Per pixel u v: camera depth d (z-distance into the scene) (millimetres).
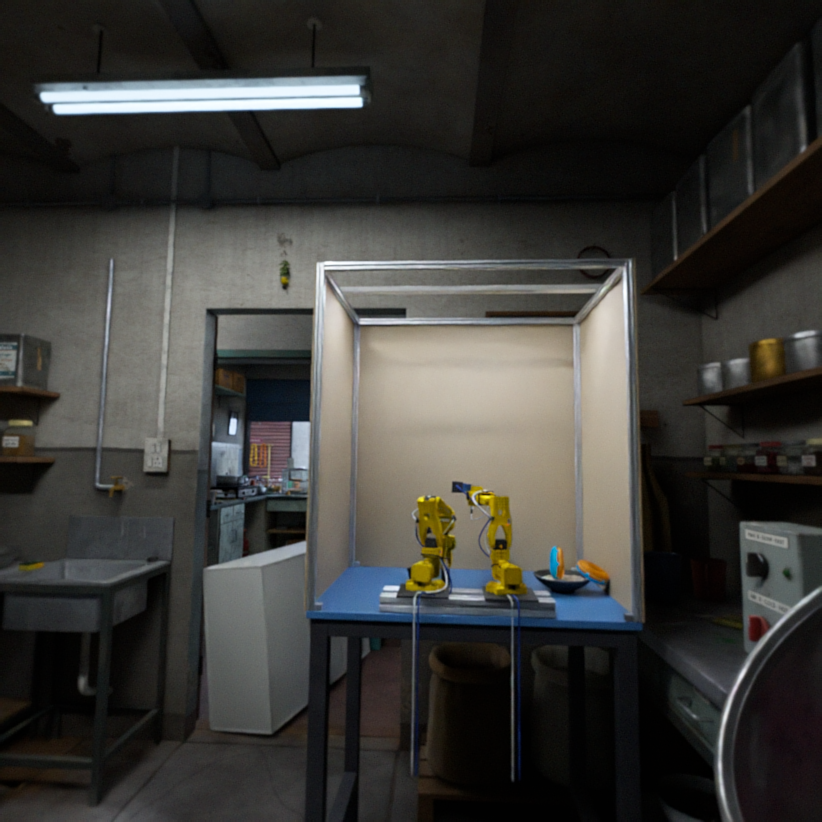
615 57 2081
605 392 1645
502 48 1884
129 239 2701
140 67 2156
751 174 1692
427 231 2621
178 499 2564
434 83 2185
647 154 2598
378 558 1970
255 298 2637
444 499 1973
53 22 1952
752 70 2021
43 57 2106
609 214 2580
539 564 1927
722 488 2311
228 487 6136
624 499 1460
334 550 1718
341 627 1379
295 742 2463
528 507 1948
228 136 2531
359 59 2112
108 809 1975
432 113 2377
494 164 2635
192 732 2544
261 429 11197
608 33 1961
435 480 1982
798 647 726
